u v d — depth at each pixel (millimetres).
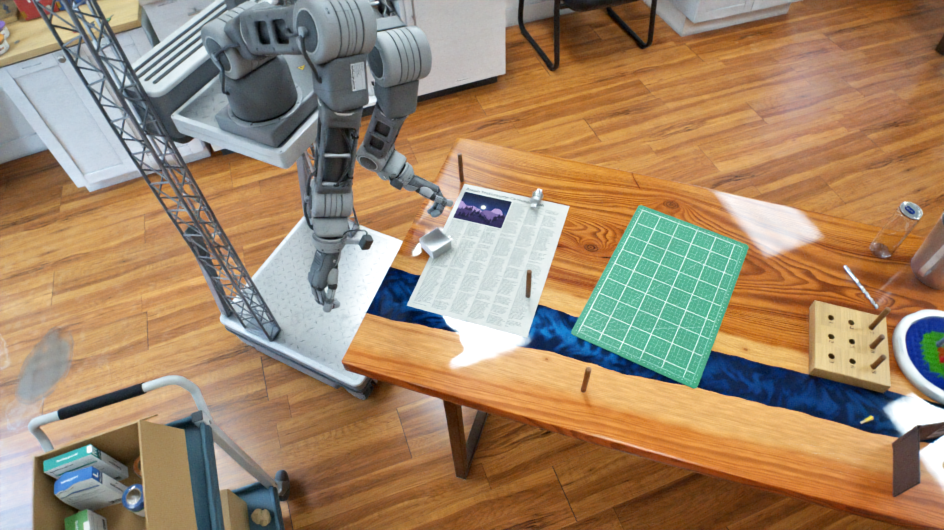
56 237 2629
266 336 2011
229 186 2767
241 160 2871
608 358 1314
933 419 1187
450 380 1299
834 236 1489
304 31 835
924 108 2927
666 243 1494
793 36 3332
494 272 1465
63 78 2284
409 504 1879
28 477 1960
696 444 1189
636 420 1226
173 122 1332
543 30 3427
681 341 1328
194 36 1385
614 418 1231
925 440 1161
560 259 1481
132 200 2745
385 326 1387
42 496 1132
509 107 3017
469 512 1857
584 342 1340
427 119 2987
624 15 3499
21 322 2354
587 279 1442
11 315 2377
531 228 1543
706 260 1458
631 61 3218
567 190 1619
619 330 1352
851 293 1385
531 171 1667
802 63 3173
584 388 1250
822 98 2989
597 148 2813
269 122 1202
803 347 1306
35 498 1107
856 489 1114
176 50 1353
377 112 1176
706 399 1245
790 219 1529
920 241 1469
